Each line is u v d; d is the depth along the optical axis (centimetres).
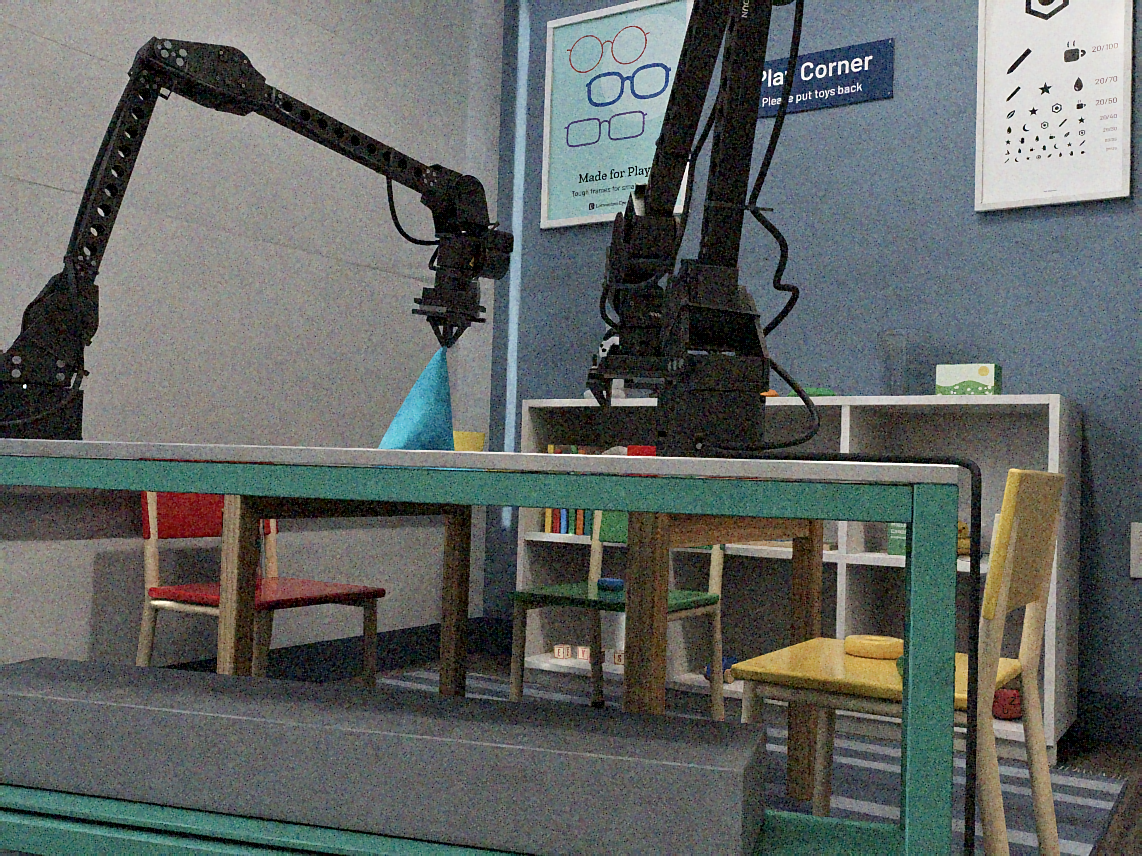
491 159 315.5
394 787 106.6
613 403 258.4
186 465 108.0
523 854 103.0
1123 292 228.8
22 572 197.5
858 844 109.0
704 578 264.3
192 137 222.9
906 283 253.2
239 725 111.6
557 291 305.3
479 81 310.4
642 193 136.0
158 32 215.8
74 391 127.4
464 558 217.1
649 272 143.3
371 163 158.4
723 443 101.2
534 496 98.0
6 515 194.9
